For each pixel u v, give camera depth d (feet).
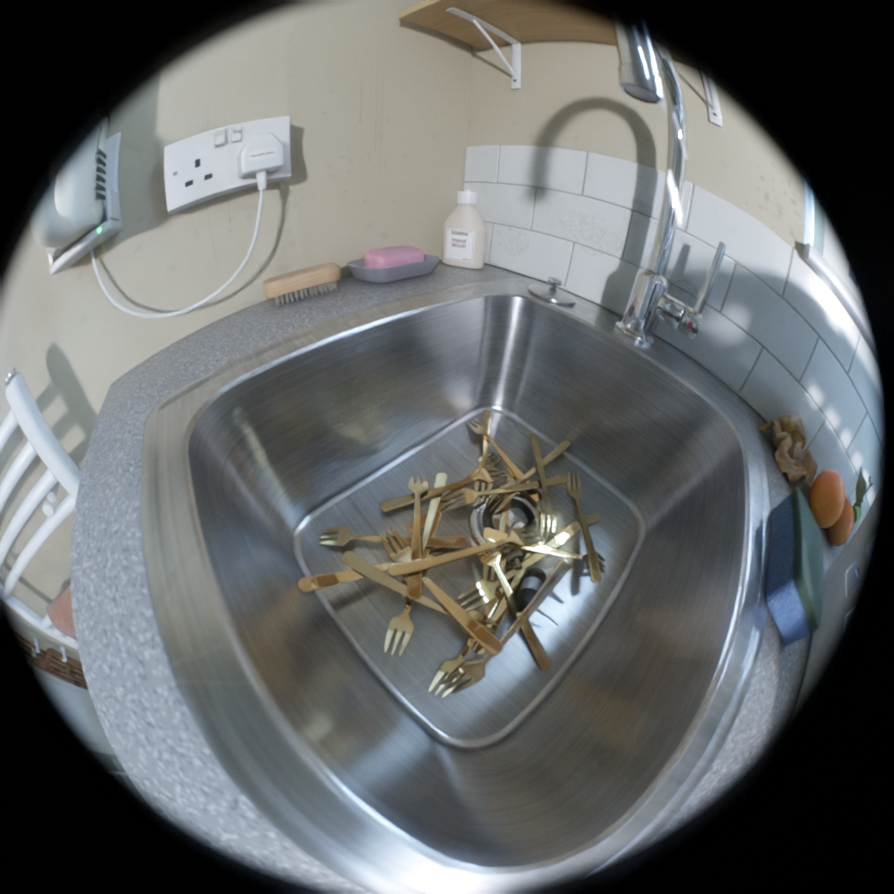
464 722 0.510
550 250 1.115
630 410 0.875
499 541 0.809
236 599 0.291
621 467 0.989
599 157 0.624
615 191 0.692
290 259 0.964
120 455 0.389
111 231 0.280
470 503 0.945
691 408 0.673
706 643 0.221
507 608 0.732
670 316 0.674
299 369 0.664
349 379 0.790
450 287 0.999
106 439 0.419
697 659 0.213
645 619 0.471
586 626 0.685
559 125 0.628
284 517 0.829
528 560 0.805
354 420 0.886
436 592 0.695
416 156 0.940
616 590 0.753
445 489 1.010
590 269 1.019
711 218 0.430
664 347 0.835
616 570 0.808
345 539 0.857
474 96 0.728
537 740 0.365
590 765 0.187
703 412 0.638
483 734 0.479
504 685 0.584
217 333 0.786
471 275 1.206
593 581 0.715
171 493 0.339
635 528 0.919
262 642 0.270
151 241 0.482
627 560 0.830
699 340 0.762
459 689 0.563
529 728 0.437
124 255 0.419
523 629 0.682
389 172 0.940
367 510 0.979
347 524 0.936
